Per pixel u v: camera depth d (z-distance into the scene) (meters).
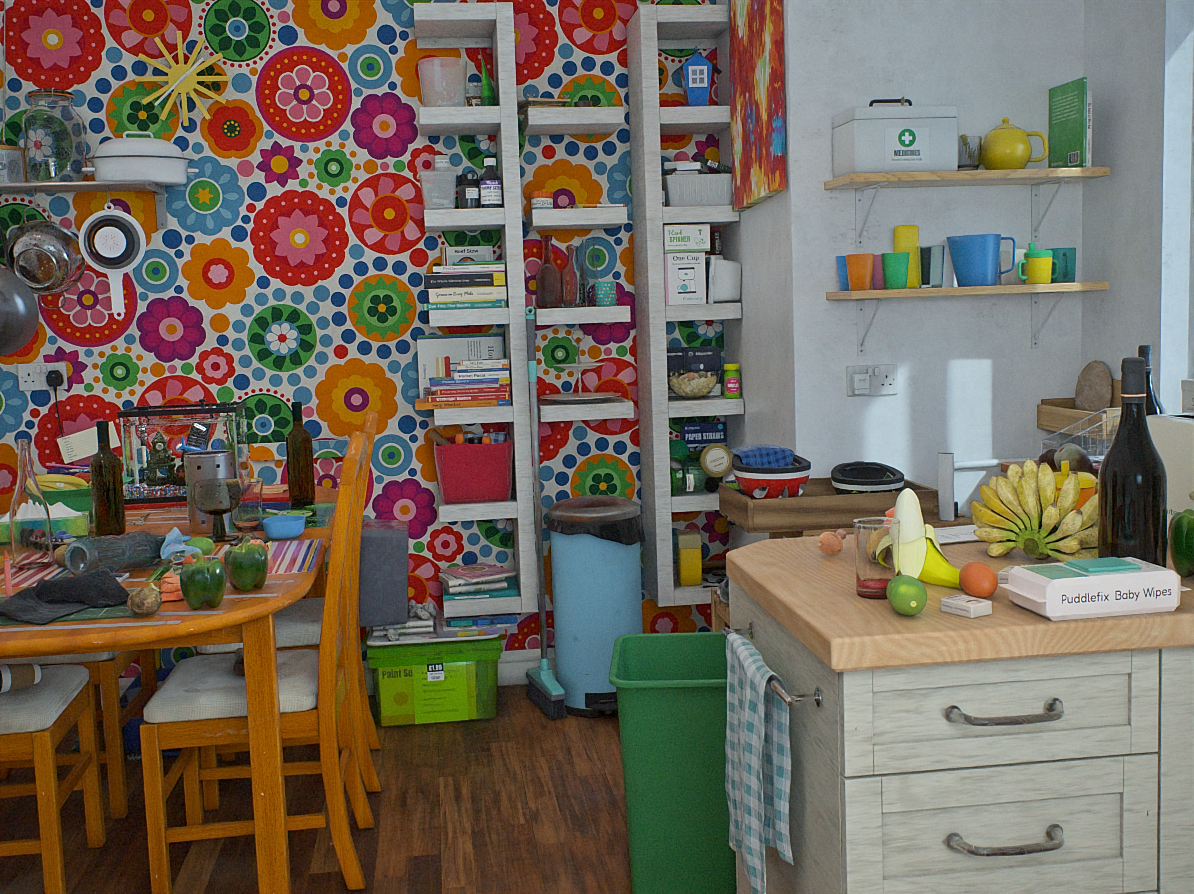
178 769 3.000
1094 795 1.579
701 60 4.057
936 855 1.559
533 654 4.398
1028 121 3.570
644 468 4.305
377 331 4.229
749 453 3.380
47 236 3.866
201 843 3.167
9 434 4.111
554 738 3.833
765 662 1.871
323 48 4.116
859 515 3.257
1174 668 1.566
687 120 4.015
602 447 4.367
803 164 3.499
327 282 4.192
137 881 2.968
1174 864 1.593
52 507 3.330
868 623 1.529
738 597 2.021
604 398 4.122
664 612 4.456
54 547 3.063
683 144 4.298
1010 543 1.848
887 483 3.298
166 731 2.781
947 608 1.565
